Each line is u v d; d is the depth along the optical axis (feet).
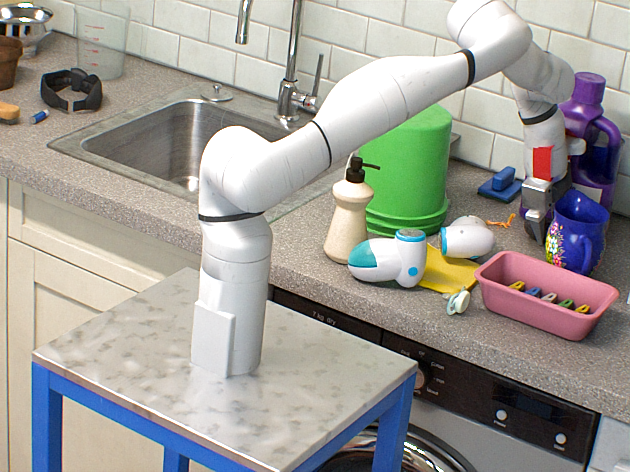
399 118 6.027
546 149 7.422
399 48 8.858
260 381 6.119
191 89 9.549
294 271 7.301
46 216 8.403
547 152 7.427
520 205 8.204
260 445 5.674
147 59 10.039
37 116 8.729
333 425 5.866
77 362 6.087
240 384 6.078
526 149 7.530
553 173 7.534
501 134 8.676
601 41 8.100
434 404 7.399
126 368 6.090
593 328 7.073
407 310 7.039
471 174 8.737
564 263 7.405
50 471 6.362
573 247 7.346
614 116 8.216
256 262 5.925
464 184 8.581
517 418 7.115
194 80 9.741
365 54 9.015
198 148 9.491
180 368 6.142
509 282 7.336
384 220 7.765
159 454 8.561
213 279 5.959
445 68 6.073
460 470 7.345
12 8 9.943
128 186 8.023
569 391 6.637
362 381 6.211
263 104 9.431
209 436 5.691
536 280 7.269
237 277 5.924
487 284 6.987
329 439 5.835
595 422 6.914
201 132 9.445
